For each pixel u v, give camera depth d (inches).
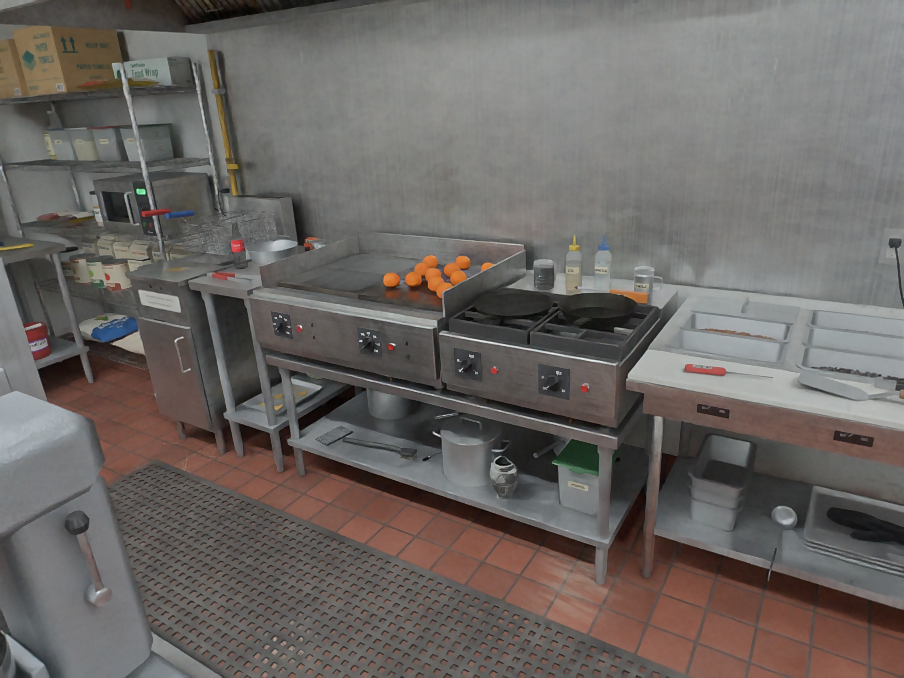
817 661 72.96
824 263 83.00
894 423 56.01
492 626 80.05
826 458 91.43
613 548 92.66
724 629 77.95
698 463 85.39
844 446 66.33
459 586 86.86
